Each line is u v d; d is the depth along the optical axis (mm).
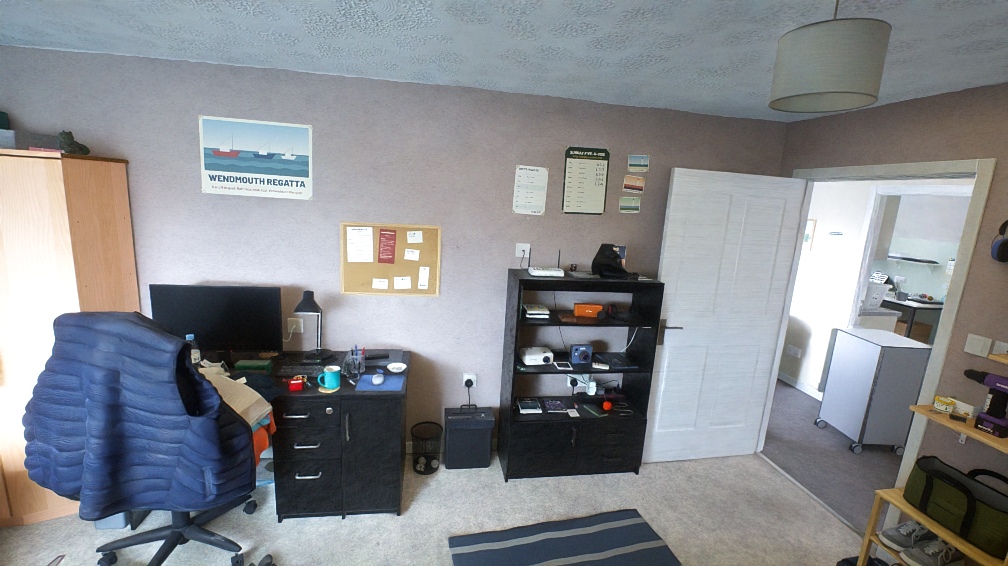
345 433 2177
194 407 1666
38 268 1911
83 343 1463
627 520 2400
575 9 1418
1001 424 1628
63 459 1516
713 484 2776
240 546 1955
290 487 2185
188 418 1582
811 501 2656
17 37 2009
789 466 3020
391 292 2688
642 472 2862
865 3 1230
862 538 2361
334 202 2539
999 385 1636
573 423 2654
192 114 2325
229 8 1566
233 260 2508
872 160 2342
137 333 1495
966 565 1832
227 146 2383
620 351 3054
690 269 2723
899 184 3483
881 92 2081
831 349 3600
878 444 3379
